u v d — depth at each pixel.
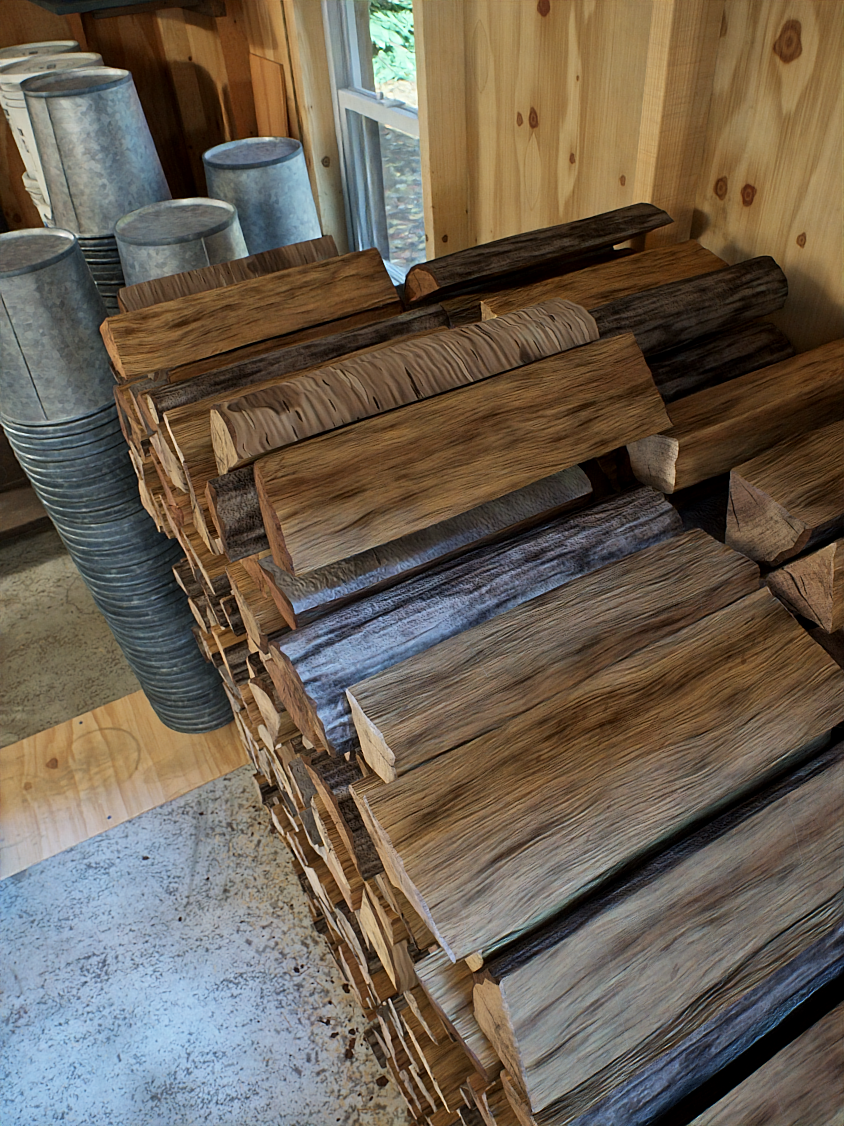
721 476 0.786
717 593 0.602
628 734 0.541
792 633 0.599
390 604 0.604
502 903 0.473
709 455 0.695
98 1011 1.727
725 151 1.051
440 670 0.555
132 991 1.756
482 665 0.555
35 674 2.479
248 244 1.869
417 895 0.474
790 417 0.724
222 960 1.799
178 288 0.976
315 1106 1.573
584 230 1.013
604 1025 0.474
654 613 0.582
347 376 0.608
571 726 0.541
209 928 1.856
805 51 0.901
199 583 1.261
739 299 0.893
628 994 0.479
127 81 1.701
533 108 1.357
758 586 0.622
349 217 2.157
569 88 1.262
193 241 1.434
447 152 1.562
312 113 1.984
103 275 1.863
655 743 0.539
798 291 1.034
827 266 0.983
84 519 1.728
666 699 0.558
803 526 0.591
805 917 0.532
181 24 2.814
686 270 0.984
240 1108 1.576
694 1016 0.489
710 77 1.018
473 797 0.509
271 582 0.623
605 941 0.474
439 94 1.487
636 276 0.970
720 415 0.694
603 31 1.154
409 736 0.514
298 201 1.859
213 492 0.589
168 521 1.096
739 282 0.897
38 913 1.901
